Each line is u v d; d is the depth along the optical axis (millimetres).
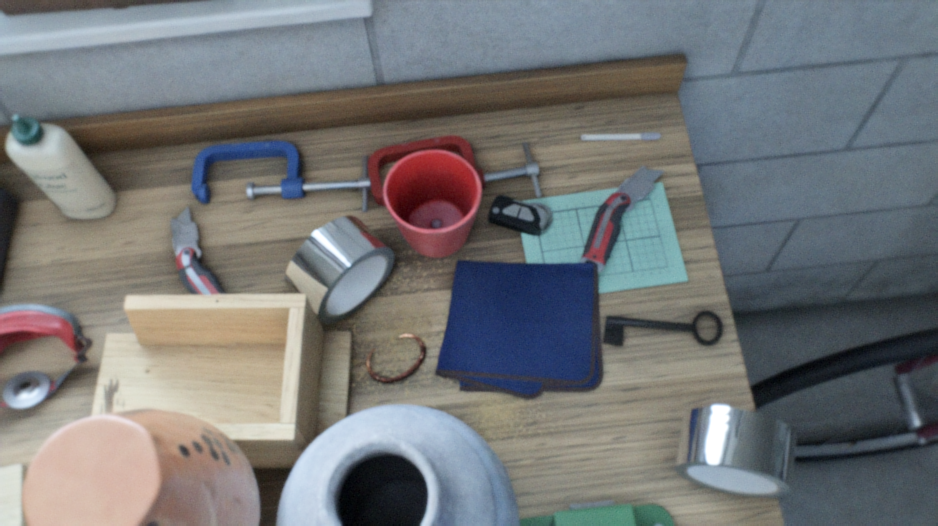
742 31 1078
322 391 984
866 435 1855
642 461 955
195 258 1055
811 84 1195
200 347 1011
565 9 1010
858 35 1108
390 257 1005
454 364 1002
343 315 1018
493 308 1029
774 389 1363
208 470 701
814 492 1811
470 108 1136
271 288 1055
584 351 1004
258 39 1004
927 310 1964
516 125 1138
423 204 1084
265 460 933
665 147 1116
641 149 1116
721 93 1193
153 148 1143
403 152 1107
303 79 1077
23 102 1063
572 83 1109
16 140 958
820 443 1825
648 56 1104
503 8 999
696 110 1224
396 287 1050
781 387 1353
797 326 1959
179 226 1079
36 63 1003
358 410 989
